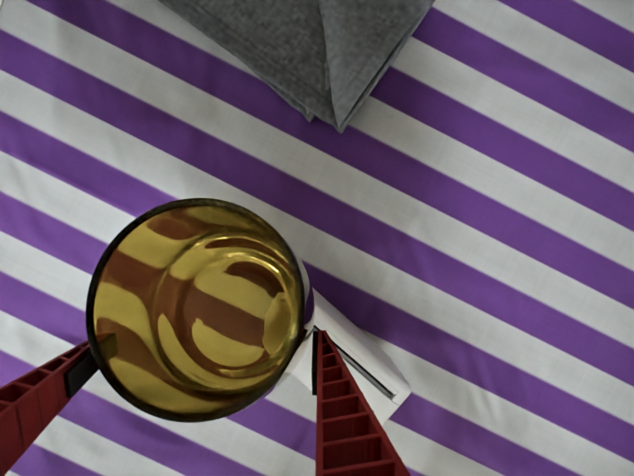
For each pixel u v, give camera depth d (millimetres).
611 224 335
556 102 331
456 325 335
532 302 336
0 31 318
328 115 312
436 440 337
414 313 333
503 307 335
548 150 332
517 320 336
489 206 332
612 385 339
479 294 334
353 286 331
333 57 307
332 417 129
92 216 324
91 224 324
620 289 337
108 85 322
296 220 329
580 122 332
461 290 334
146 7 320
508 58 329
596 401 339
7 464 126
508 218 333
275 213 328
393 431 336
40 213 323
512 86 330
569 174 333
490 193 332
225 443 332
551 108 331
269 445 333
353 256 331
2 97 320
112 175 324
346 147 328
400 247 331
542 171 333
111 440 330
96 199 324
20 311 325
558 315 336
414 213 331
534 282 335
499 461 339
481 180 331
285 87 310
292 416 333
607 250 336
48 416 146
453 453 338
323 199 329
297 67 310
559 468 340
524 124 331
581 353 338
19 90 320
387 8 303
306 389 333
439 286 333
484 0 327
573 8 329
